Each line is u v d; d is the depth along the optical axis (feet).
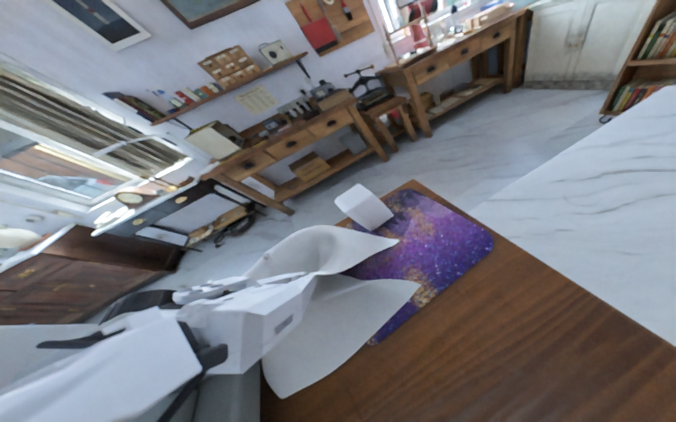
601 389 0.429
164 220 6.835
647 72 4.174
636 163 1.494
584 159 1.682
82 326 4.058
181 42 4.578
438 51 5.629
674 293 0.947
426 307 0.664
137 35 4.209
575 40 5.716
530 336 0.527
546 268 0.627
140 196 5.499
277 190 7.470
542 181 1.667
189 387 0.241
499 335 0.550
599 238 1.221
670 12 3.461
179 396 0.236
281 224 6.832
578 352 0.478
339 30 5.712
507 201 1.643
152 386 0.197
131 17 4.081
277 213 7.481
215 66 4.710
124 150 5.040
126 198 5.405
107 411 0.169
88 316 6.403
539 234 1.362
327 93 5.997
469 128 7.154
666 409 0.387
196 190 5.898
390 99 6.619
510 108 7.180
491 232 0.779
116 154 5.083
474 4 6.943
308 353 0.620
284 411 0.592
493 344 0.541
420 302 0.672
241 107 5.840
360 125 6.067
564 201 1.472
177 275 6.760
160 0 4.070
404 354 0.592
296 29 5.323
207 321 0.294
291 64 5.741
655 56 3.643
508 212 1.566
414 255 0.810
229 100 5.616
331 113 5.310
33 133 4.650
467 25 6.317
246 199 7.715
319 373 0.611
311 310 0.691
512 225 1.476
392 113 6.149
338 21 5.576
